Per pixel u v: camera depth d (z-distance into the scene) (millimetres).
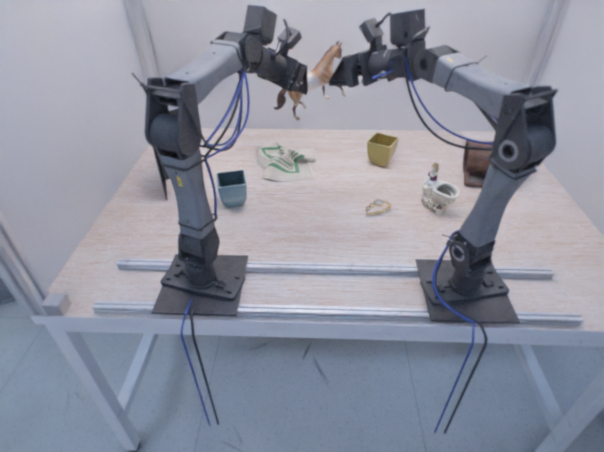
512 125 668
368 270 1013
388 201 1266
